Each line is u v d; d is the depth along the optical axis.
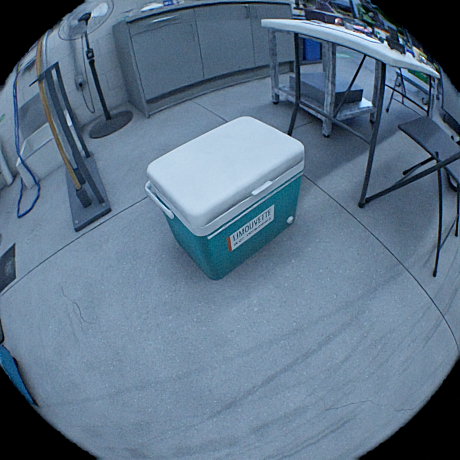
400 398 0.507
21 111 1.361
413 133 0.669
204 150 0.792
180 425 0.594
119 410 0.617
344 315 0.779
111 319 0.848
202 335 0.798
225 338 0.786
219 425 0.592
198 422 0.602
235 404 0.639
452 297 0.689
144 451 0.501
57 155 1.495
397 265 0.856
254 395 0.654
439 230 0.696
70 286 0.944
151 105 1.759
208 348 0.768
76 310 0.873
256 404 0.633
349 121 1.515
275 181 0.760
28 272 1.003
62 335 0.799
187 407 0.639
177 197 0.677
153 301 0.887
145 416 0.611
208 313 0.845
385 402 0.525
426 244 0.885
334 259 0.917
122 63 1.647
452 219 0.937
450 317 0.635
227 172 0.716
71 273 0.985
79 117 1.871
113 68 1.744
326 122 1.311
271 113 1.607
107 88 1.855
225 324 0.816
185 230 0.772
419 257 0.855
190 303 0.873
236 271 0.934
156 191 0.796
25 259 1.059
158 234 1.072
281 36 1.772
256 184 0.711
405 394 0.508
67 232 1.140
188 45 1.489
